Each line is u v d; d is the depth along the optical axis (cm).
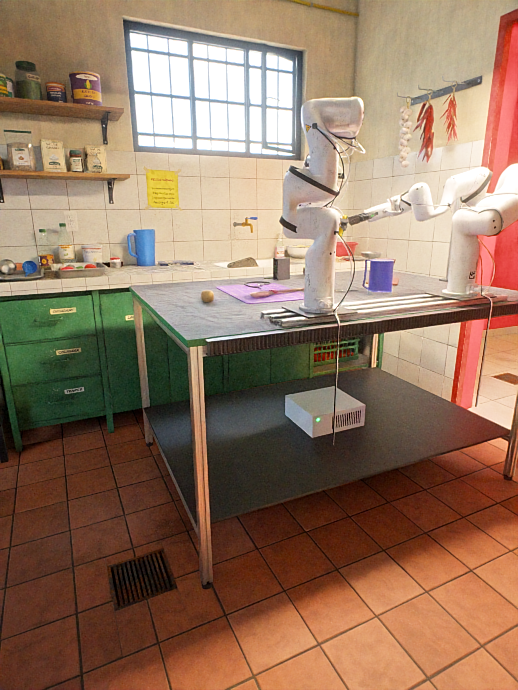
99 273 221.5
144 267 261.0
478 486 194.8
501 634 126.1
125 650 121.9
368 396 235.1
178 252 288.6
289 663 118.1
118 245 271.3
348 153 324.8
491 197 156.3
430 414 213.3
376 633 126.4
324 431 193.4
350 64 307.4
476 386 308.4
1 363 211.8
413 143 270.3
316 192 124.6
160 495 190.0
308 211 129.3
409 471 206.5
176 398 256.7
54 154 228.4
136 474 205.5
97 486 196.5
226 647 122.6
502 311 160.2
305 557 154.7
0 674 115.7
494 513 177.1
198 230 290.7
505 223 149.5
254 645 123.1
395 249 295.8
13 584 144.2
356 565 151.1
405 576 146.4
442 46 242.8
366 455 177.1
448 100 243.8
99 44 240.5
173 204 279.1
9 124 232.3
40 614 133.2
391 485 195.8
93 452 225.2
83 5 233.0
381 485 195.8
